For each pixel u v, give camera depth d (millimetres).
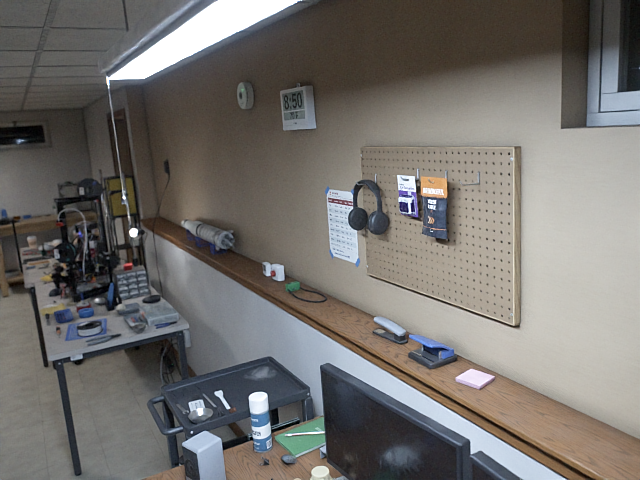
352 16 1907
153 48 847
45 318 3548
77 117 7540
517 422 1305
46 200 7495
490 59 1406
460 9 1468
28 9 1890
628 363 1202
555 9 1224
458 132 1546
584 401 1318
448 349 1635
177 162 4230
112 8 1961
